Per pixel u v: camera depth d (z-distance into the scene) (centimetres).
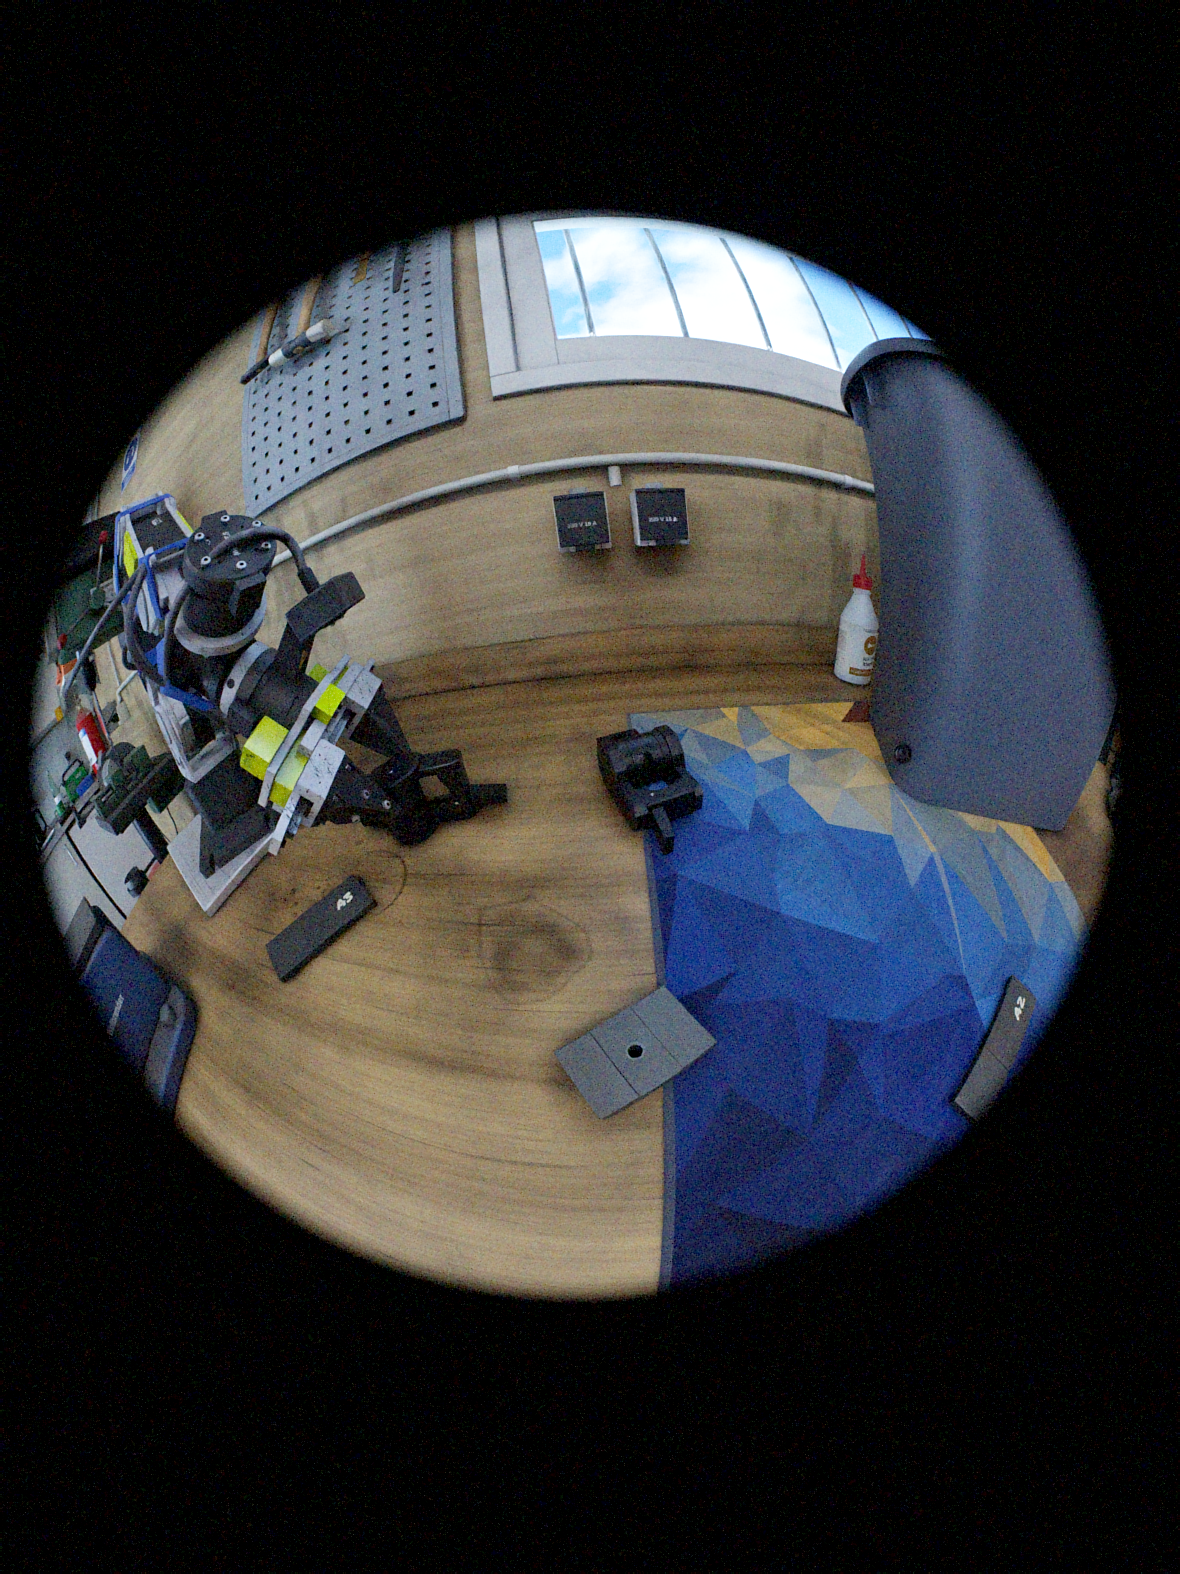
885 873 18.7
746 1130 8.9
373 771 26.8
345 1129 9.0
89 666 21.7
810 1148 6.8
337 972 18.0
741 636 49.5
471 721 46.1
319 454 34.9
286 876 25.4
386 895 23.7
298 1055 12.3
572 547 42.2
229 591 11.8
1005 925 10.6
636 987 16.9
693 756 33.7
